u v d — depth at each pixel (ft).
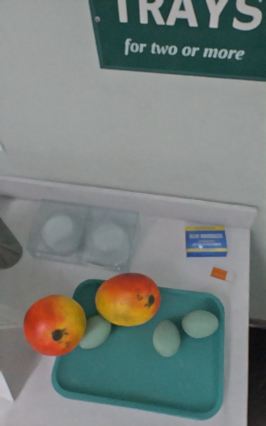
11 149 2.831
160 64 1.885
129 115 2.291
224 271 2.799
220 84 1.970
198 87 2.013
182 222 3.131
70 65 2.047
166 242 3.017
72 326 2.097
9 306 2.719
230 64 1.810
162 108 2.191
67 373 2.343
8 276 2.879
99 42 1.843
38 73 2.139
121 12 1.687
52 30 1.880
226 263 2.883
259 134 2.224
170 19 1.672
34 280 2.851
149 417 2.265
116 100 2.205
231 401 2.303
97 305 2.385
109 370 2.346
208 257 2.920
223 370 2.278
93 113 2.334
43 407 2.319
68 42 1.923
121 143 2.531
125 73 2.024
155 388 2.273
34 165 2.959
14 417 2.291
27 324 2.070
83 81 2.127
